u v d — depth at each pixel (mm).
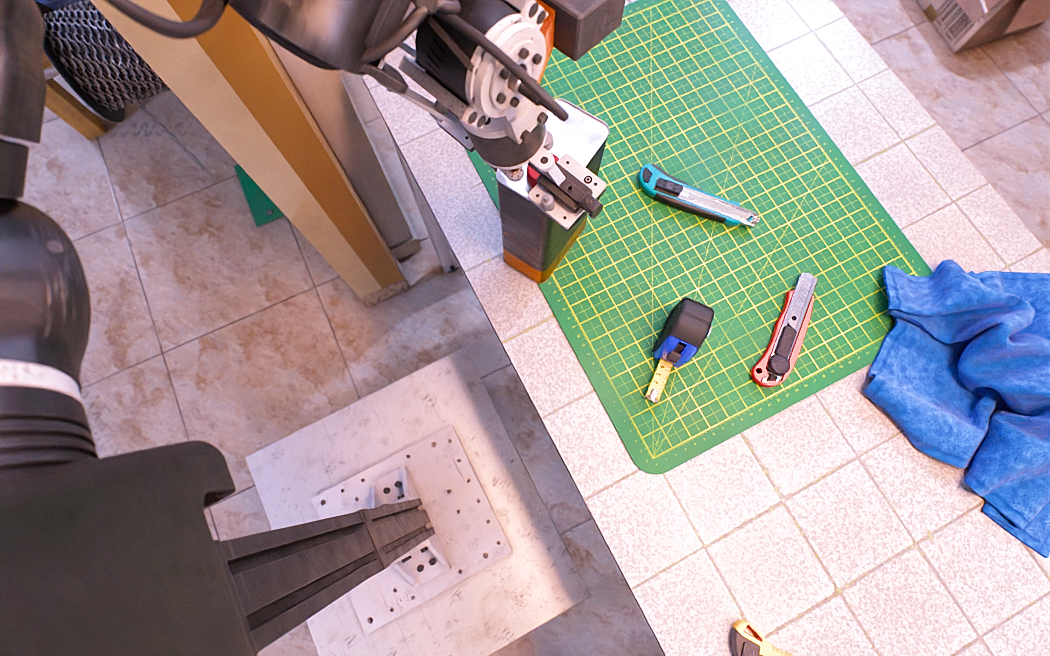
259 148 770
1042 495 565
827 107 729
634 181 696
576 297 653
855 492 591
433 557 808
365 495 841
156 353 1405
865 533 579
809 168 699
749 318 644
